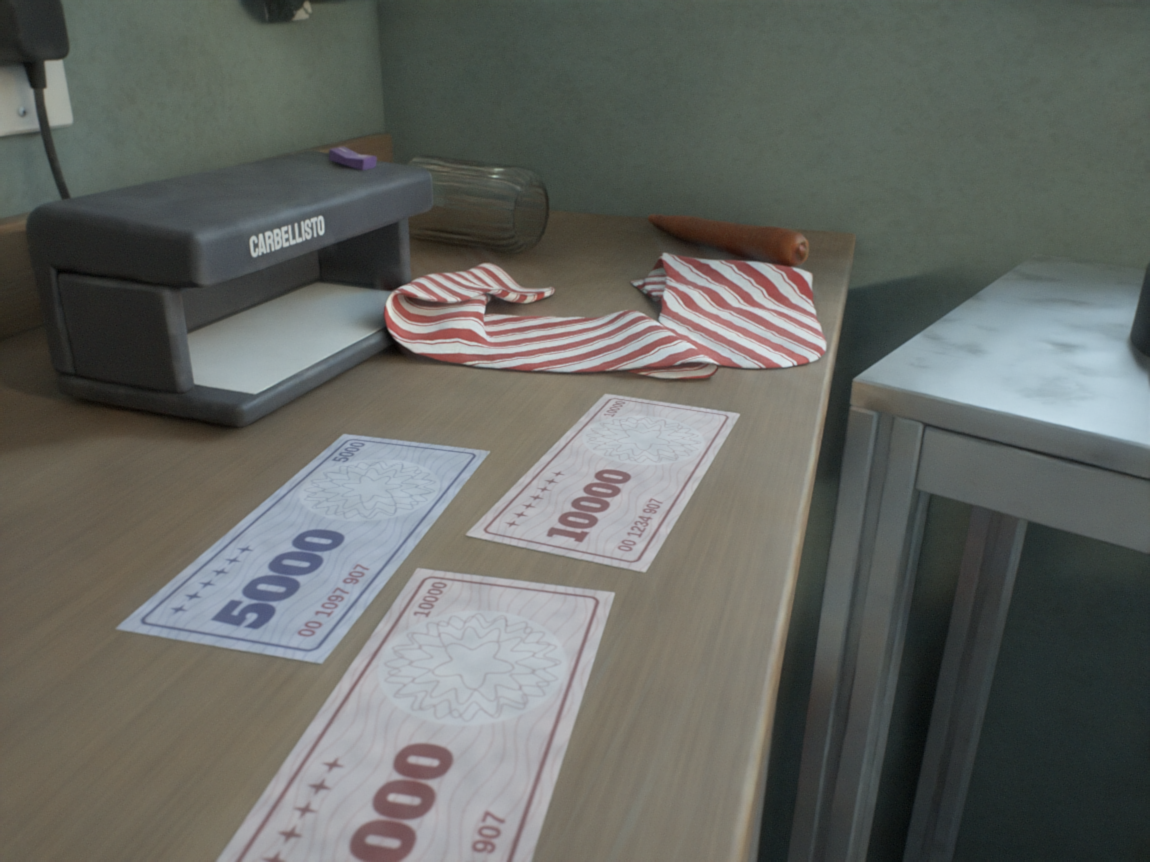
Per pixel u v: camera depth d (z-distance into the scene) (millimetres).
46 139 534
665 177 888
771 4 811
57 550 331
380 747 245
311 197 466
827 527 973
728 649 287
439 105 922
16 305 536
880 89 812
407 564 327
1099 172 790
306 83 809
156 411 432
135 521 350
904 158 826
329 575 319
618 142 888
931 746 956
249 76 735
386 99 934
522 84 893
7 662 274
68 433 420
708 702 264
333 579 317
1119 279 724
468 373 498
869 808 630
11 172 544
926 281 859
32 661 275
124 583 313
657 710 261
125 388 434
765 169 861
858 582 560
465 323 531
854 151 835
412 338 520
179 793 230
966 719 924
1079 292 687
